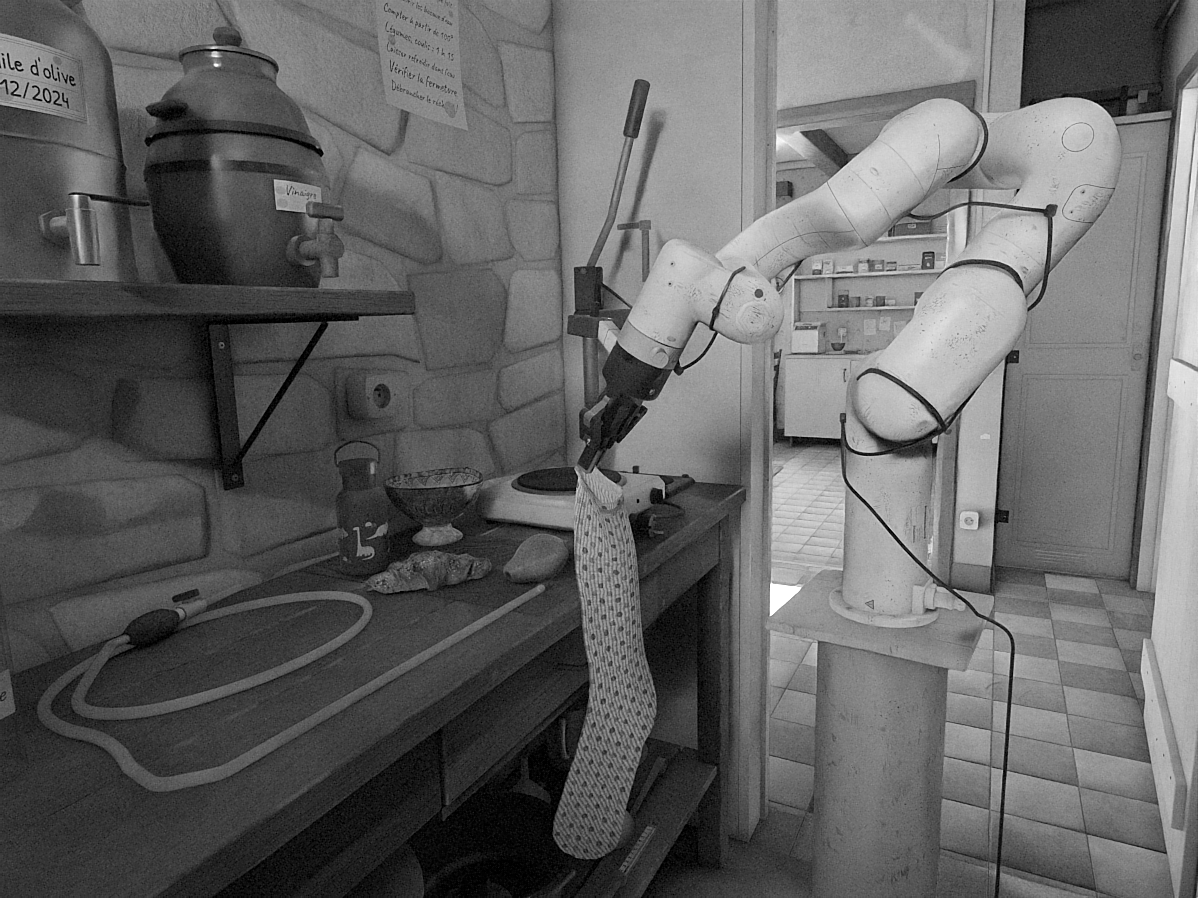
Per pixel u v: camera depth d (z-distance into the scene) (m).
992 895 1.579
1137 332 3.209
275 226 0.791
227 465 0.993
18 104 0.557
